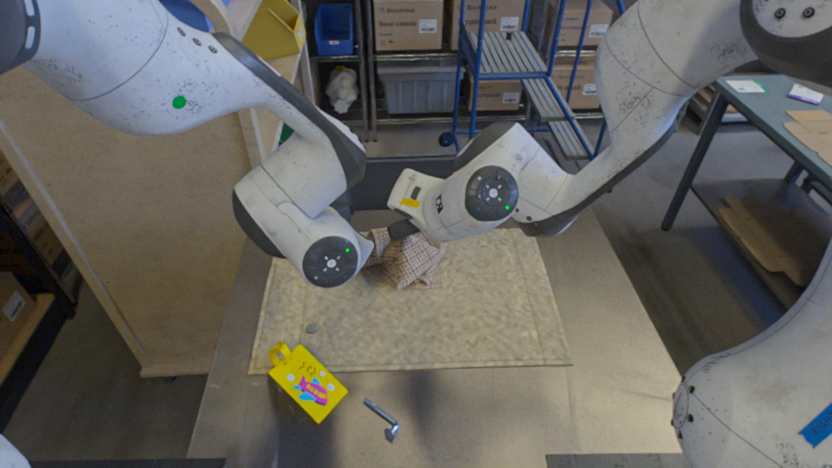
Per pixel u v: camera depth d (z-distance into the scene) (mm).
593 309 944
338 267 597
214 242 1469
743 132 3492
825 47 318
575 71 3024
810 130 1829
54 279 2152
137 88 390
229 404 793
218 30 1053
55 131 1194
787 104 1987
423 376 834
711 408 364
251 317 924
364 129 3288
